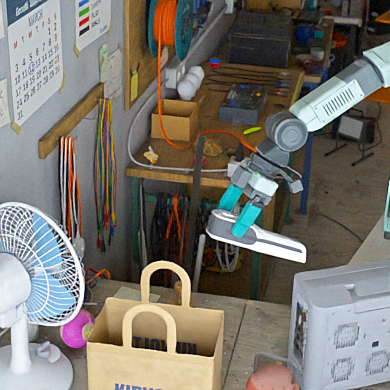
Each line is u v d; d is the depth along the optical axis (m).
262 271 3.339
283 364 1.678
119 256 2.817
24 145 1.890
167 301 1.875
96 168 2.358
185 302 1.472
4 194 1.805
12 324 1.497
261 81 3.700
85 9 2.209
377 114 5.667
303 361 1.574
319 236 4.018
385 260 1.657
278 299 3.485
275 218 3.776
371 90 1.598
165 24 2.723
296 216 4.205
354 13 5.162
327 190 4.507
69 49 2.122
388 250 2.076
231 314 1.838
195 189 2.685
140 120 2.913
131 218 2.927
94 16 2.289
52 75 2.018
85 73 2.268
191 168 2.791
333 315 1.516
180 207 2.795
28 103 1.885
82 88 2.256
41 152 1.978
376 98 5.944
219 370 1.482
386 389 1.616
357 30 6.642
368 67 1.584
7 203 1.511
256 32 3.942
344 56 5.371
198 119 3.146
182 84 3.212
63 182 2.060
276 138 1.560
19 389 1.526
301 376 1.590
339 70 5.410
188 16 2.792
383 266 1.635
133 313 1.330
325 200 4.391
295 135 1.567
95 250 2.530
